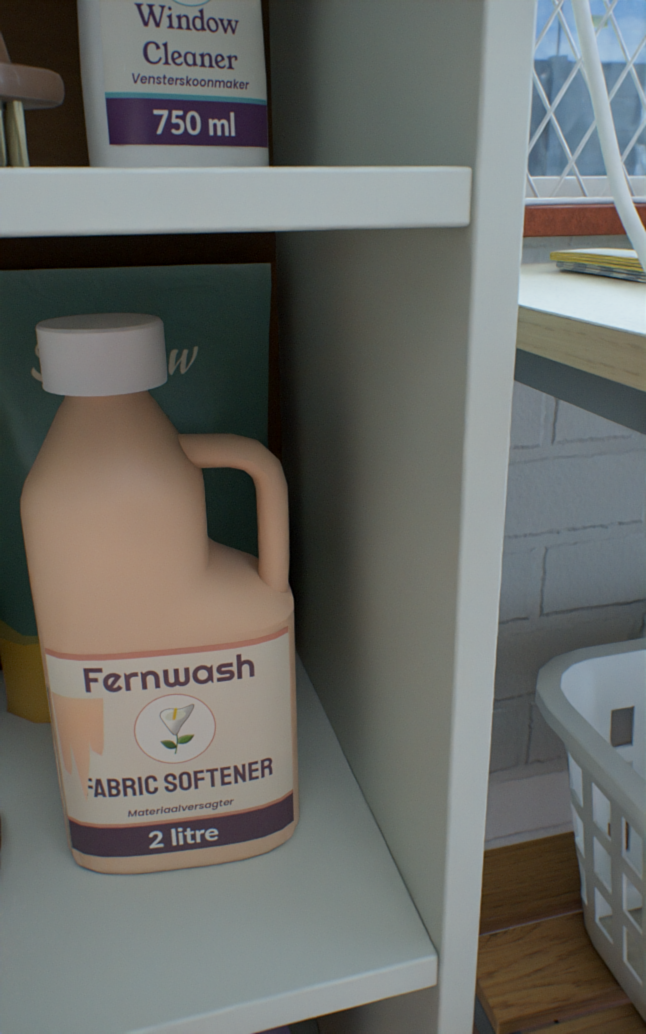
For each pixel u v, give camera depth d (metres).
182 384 0.540
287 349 0.611
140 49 0.410
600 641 0.825
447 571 0.349
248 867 0.462
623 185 0.349
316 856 0.469
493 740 0.828
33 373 0.522
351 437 0.470
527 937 0.671
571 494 0.761
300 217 0.279
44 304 0.529
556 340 0.380
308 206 0.278
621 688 0.667
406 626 0.408
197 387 0.542
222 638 0.416
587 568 0.792
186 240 0.597
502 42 0.277
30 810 0.507
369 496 0.447
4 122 0.544
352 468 0.474
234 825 0.453
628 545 0.797
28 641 0.562
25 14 0.529
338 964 0.403
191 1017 0.378
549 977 0.636
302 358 0.567
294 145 0.533
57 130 0.554
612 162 0.351
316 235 0.501
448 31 0.299
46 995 0.389
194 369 0.542
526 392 0.716
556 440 0.739
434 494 0.355
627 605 0.820
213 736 0.433
